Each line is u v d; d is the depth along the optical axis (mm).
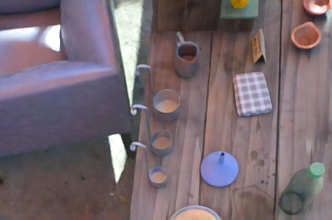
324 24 1375
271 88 1349
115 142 2277
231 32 1415
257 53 1357
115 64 1559
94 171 2254
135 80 2348
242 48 1396
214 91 1373
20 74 1633
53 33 1912
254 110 1326
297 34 1364
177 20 1397
